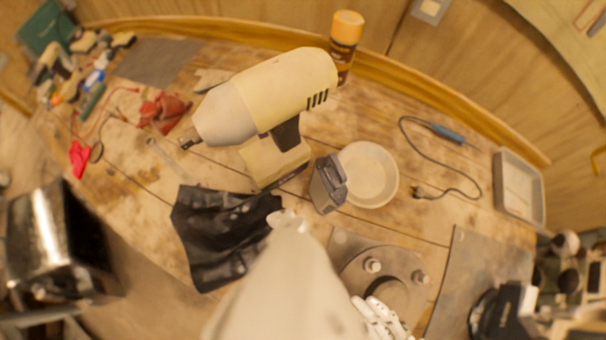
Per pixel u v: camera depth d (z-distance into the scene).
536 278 0.459
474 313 0.321
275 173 0.341
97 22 0.547
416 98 0.535
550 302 0.343
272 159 0.339
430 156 0.479
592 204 0.393
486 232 0.417
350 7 0.385
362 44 0.474
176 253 0.356
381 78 0.526
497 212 0.440
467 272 0.374
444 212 0.430
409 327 0.254
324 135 0.474
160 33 0.589
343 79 0.500
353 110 0.505
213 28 0.530
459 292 0.356
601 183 0.289
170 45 0.567
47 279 0.349
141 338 0.837
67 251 0.461
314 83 0.194
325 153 0.458
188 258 0.352
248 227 0.368
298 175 0.436
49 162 1.166
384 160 0.438
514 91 0.353
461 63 0.386
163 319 0.935
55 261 0.391
